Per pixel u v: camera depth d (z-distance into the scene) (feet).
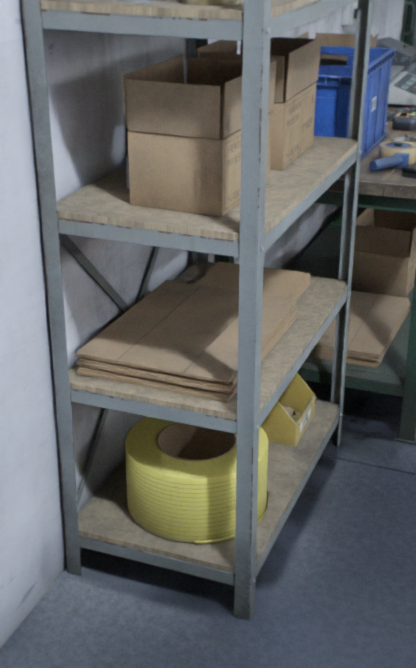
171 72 7.271
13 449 7.114
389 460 9.834
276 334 8.035
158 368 7.238
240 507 7.264
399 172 9.381
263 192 6.276
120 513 8.206
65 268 7.421
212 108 6.411
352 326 10.899
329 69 10.699
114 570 8.243
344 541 8.607
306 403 9.701
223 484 7.628
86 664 7.265
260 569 8.249
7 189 6.509
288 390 9.719
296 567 8.275
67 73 7.026
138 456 7.871
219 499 7.675
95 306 8.003
